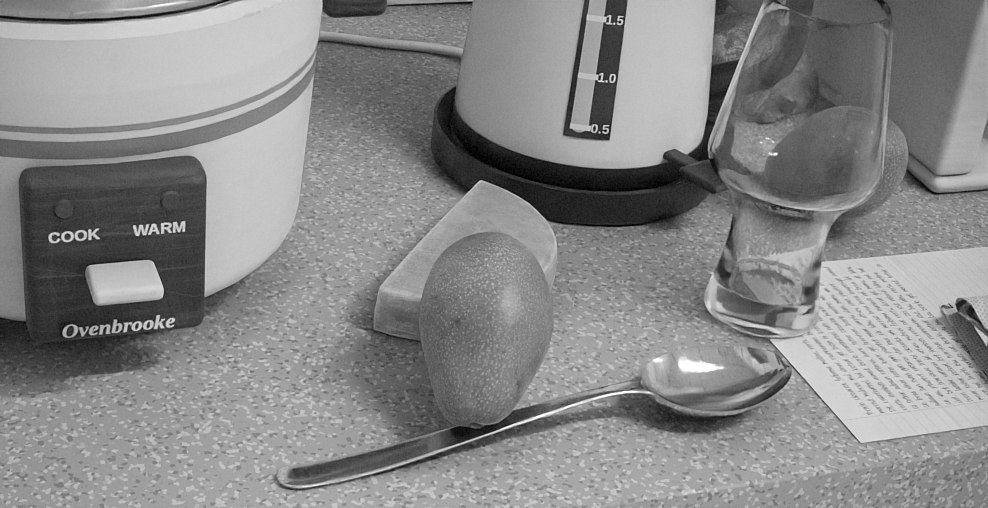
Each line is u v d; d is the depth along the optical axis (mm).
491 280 765
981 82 1016
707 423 823
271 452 773
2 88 718
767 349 885
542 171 977
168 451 767
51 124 729
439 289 774
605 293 918
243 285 893
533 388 835
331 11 837
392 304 850
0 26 707
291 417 797
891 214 1029
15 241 767
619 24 927
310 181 998
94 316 773
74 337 777
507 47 958
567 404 793
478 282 765
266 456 770
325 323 869
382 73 1138
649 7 926
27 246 744
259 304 879
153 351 834
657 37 937
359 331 865
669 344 880
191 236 765
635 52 938
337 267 917
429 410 812
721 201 1023
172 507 734
